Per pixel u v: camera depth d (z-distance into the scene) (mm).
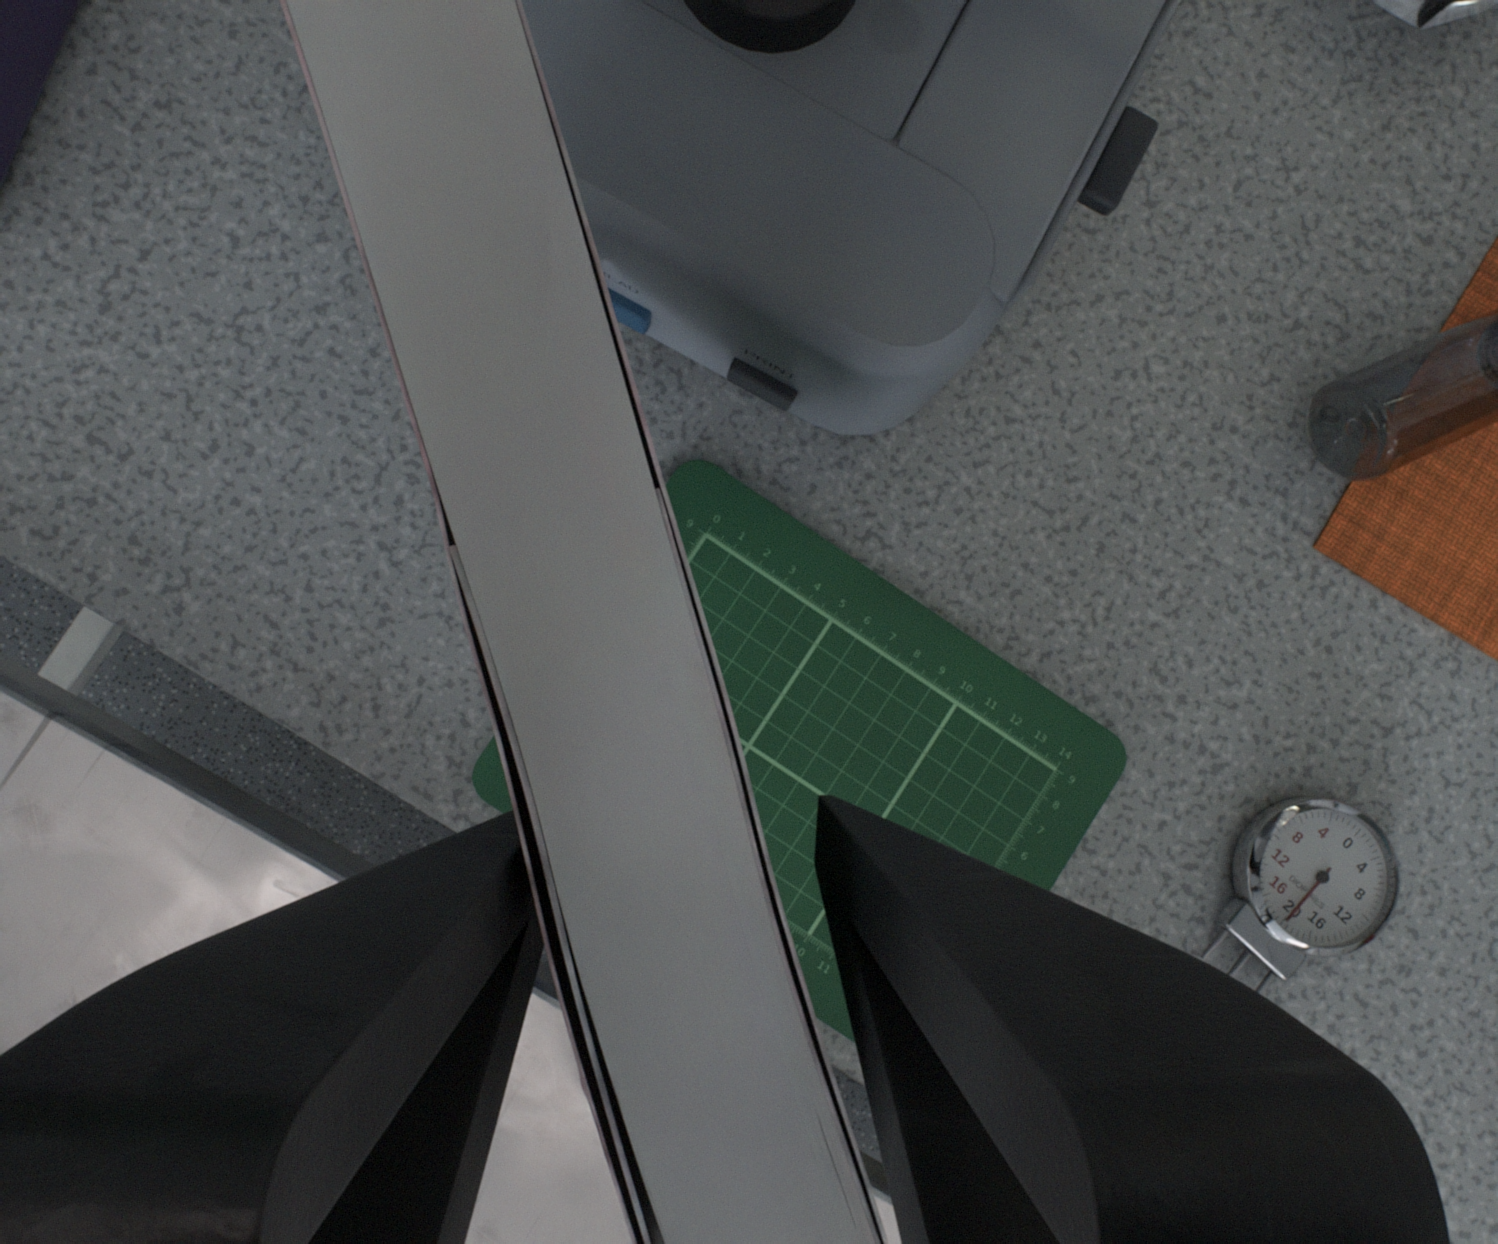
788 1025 120
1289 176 428
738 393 404
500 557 113
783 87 323
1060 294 417
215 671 382
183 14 393
